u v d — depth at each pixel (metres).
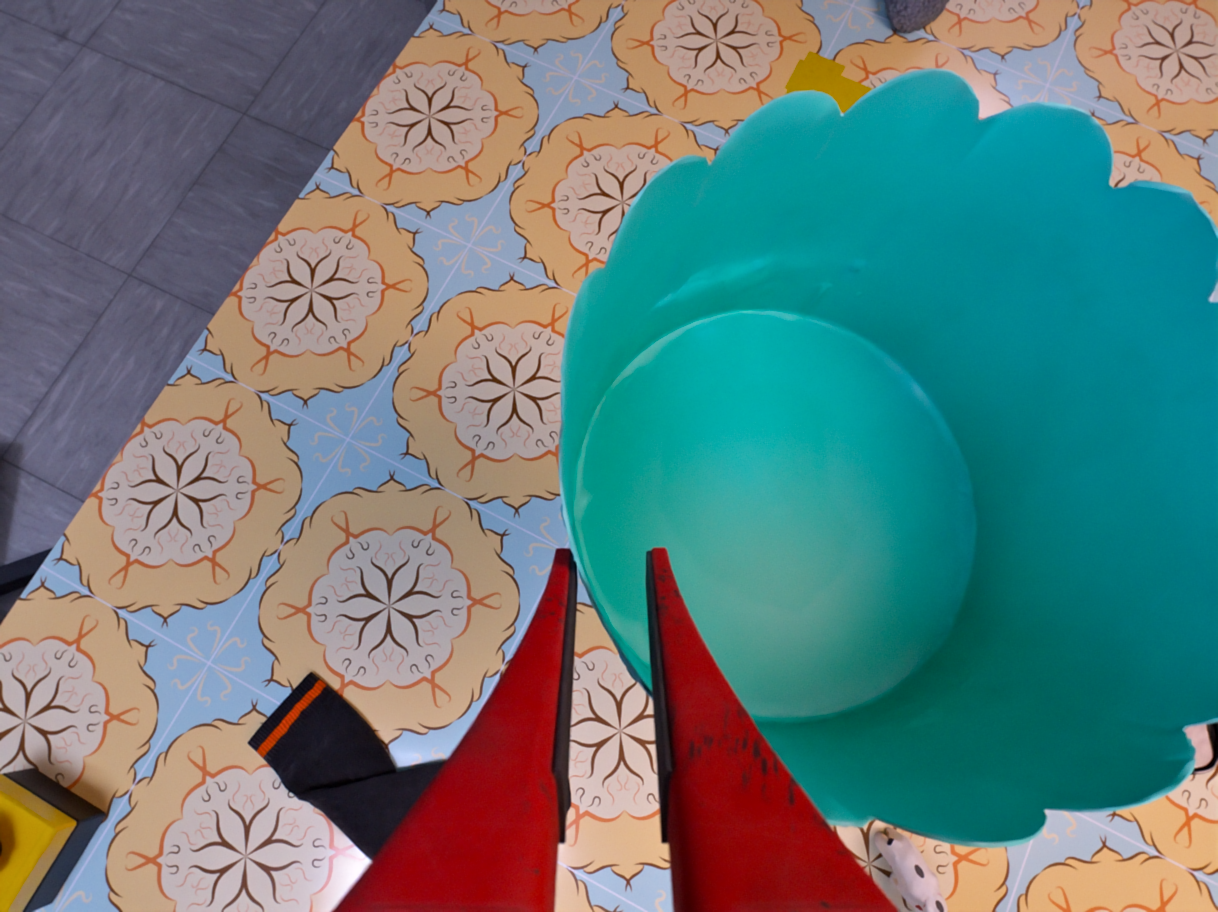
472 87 0.693
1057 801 0.170
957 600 0.294
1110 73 0.700
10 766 0.543
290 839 0.531
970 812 0.172
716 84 0.695
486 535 0.587
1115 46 0.708
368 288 0.641
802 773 0.195
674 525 0.285
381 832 0.515
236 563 0.581
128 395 1.521
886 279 0.278
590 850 0.530
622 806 0.538
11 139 1.676
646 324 0.274
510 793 0.111
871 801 0.178
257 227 1.620
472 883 0.098
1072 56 0.705
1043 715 0.213
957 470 0.306
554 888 0.112
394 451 0.604
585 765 0.545
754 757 0.117
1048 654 0.236
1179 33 0.713
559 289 0.641
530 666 0.136
